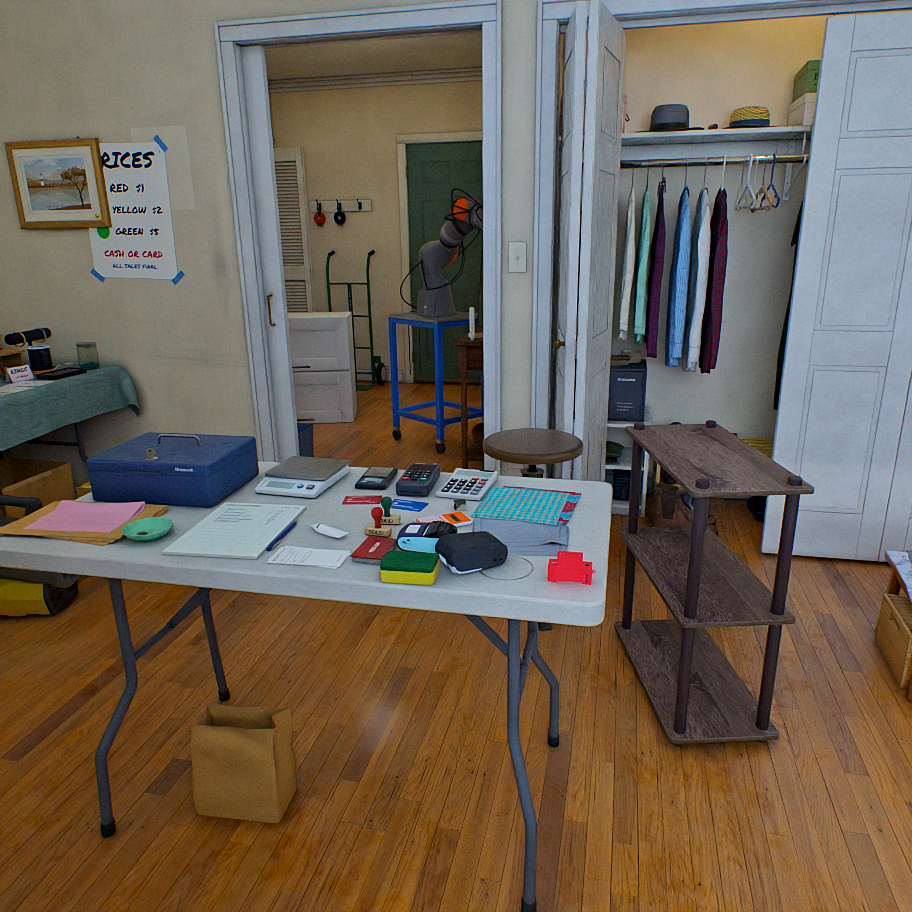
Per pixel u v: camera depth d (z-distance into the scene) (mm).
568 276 2454
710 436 2105
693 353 2980
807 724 1983
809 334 2709
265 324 3165
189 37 2839
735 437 2091
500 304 2870
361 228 6227
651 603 2635
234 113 2877
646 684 2100
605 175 2521
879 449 2777
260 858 1581
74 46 2951
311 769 1842
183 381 3311
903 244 2557
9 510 2943
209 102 2899
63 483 3202
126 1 2851
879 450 2779
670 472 1815
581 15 2215
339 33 2713
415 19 2630
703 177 3251
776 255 3282
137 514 1528
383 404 5740
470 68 5607
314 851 1597
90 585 2829
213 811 1688
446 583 1234
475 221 3866
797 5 2396
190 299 3179
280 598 2708
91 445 3532
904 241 2553
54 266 3279
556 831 1642
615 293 3486
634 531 2285
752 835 1623
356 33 2701
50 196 3156
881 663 2255
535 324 2861
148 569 1336
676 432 2151
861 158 2503
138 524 1465
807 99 2807
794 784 1770
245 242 3030
